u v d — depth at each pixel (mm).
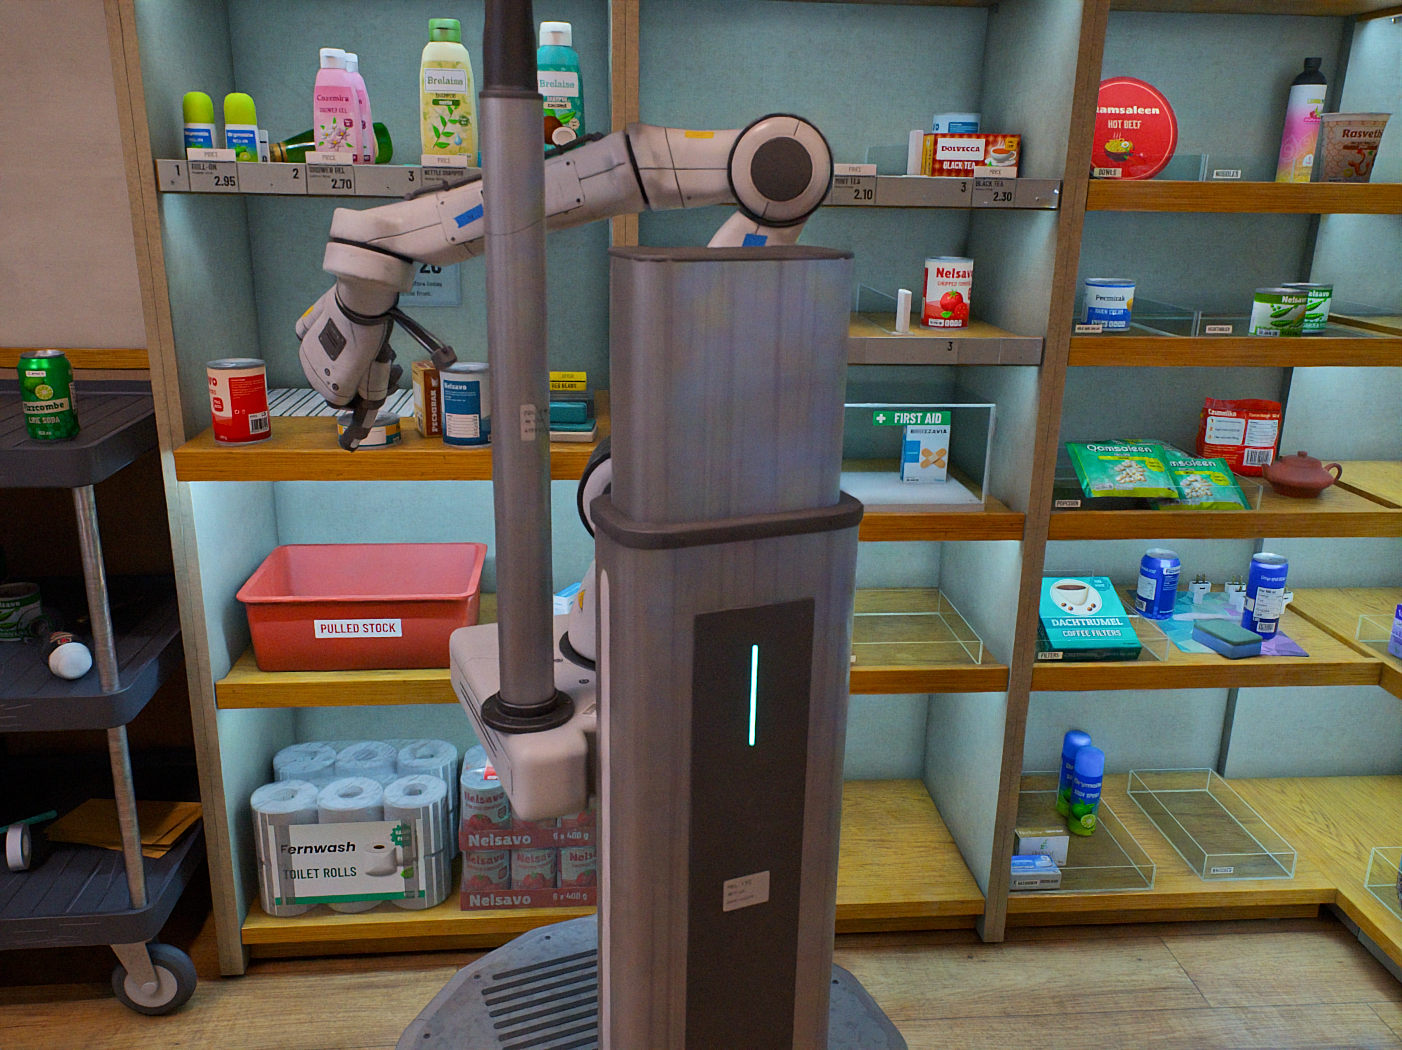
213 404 1612
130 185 1530
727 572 960
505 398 1000
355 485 2088
